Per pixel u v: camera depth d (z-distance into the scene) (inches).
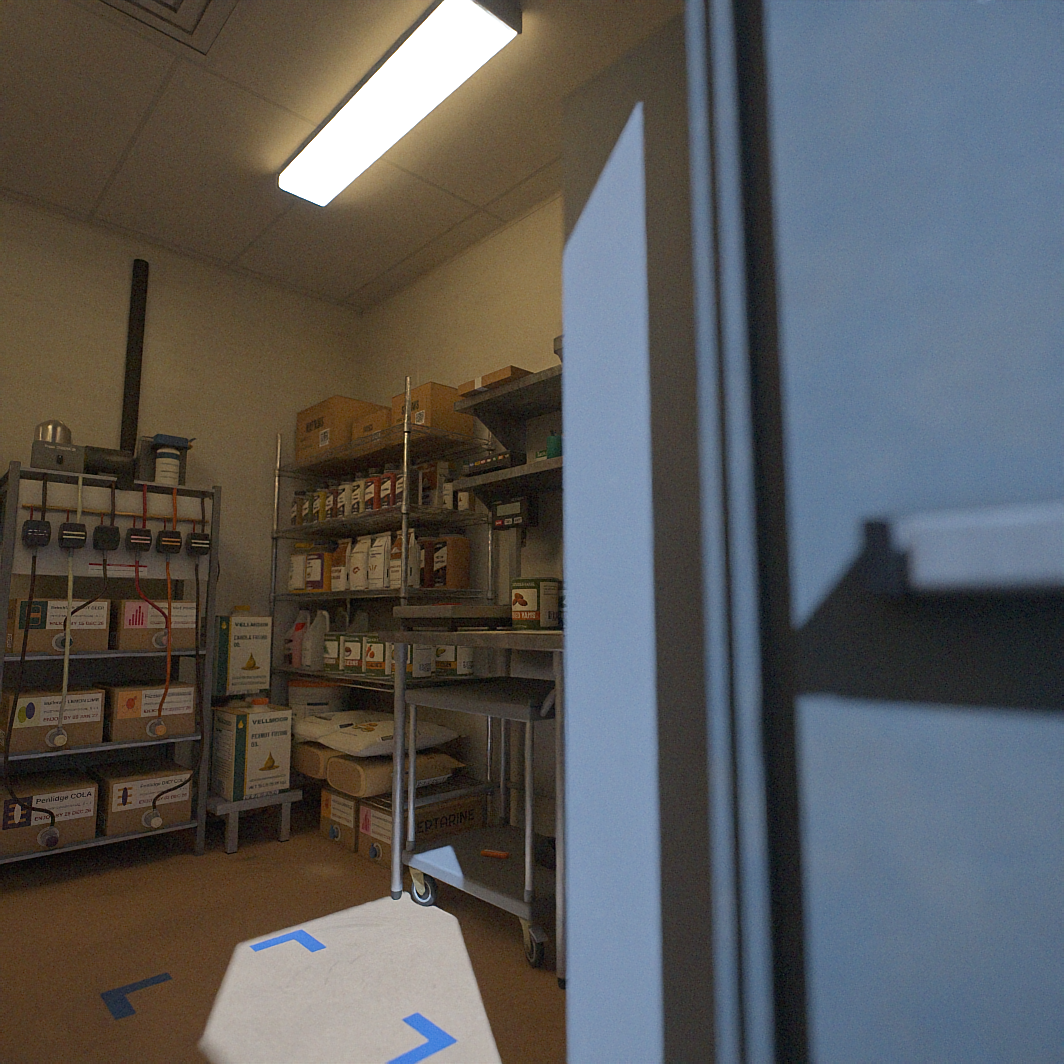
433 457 132.93
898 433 24.87
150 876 100.06
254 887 96.15
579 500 42.56
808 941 27.35
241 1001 67.48
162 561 109.22
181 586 125.77
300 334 147.85
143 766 112.43
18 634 95.67
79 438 117.98
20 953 76.80
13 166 106.19
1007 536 20.32
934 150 24.86
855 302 26.26
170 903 90.63
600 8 78.97
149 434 125.68
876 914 23.96
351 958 76.14
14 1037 61.32
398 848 92.60
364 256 133.91
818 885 25.31
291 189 107.82
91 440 119.20
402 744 94.36
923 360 24.53
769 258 31.01
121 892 94.17
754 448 30.46
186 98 92.51
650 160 40.61
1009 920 21.48
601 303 42.55
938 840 22.94
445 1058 58.78
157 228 123.75
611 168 42.84
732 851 30.01
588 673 40.92
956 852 22.58
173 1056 58.88
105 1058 58.52
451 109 94.90
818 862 25.38
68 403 117.29
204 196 114.37
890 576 22.54
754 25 32.51
